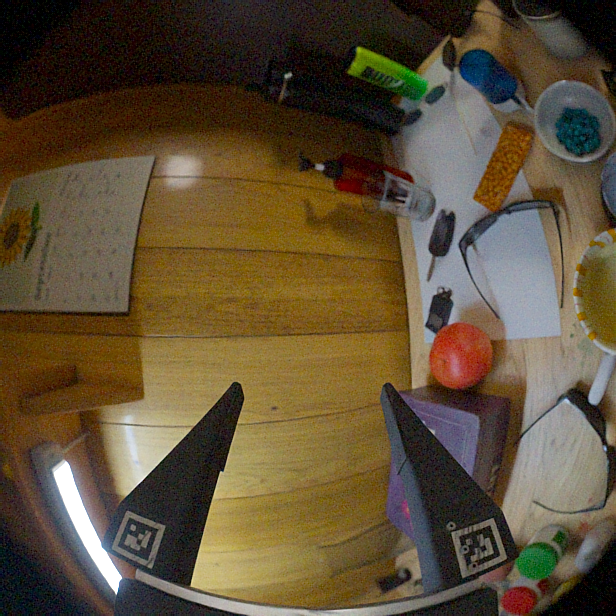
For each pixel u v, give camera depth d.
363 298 0.429
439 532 0.051
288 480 0.338
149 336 0.311
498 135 0.211
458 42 0.203
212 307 0.342
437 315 0.336
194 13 0.192
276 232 0.392
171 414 0.298
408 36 0.268
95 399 0.213
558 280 0.172
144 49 0.233
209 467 0.081
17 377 0.123
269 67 0.280
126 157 0.313
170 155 0.344
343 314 0.411
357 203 0.457
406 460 0.084
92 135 0.286
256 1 0.196
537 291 0.197
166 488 0.065
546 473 0.148
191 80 0.372
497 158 0.213
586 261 0.114
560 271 0.169
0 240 0.192
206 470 0.079
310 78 0.303
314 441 0.363
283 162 0.416
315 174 0.435
